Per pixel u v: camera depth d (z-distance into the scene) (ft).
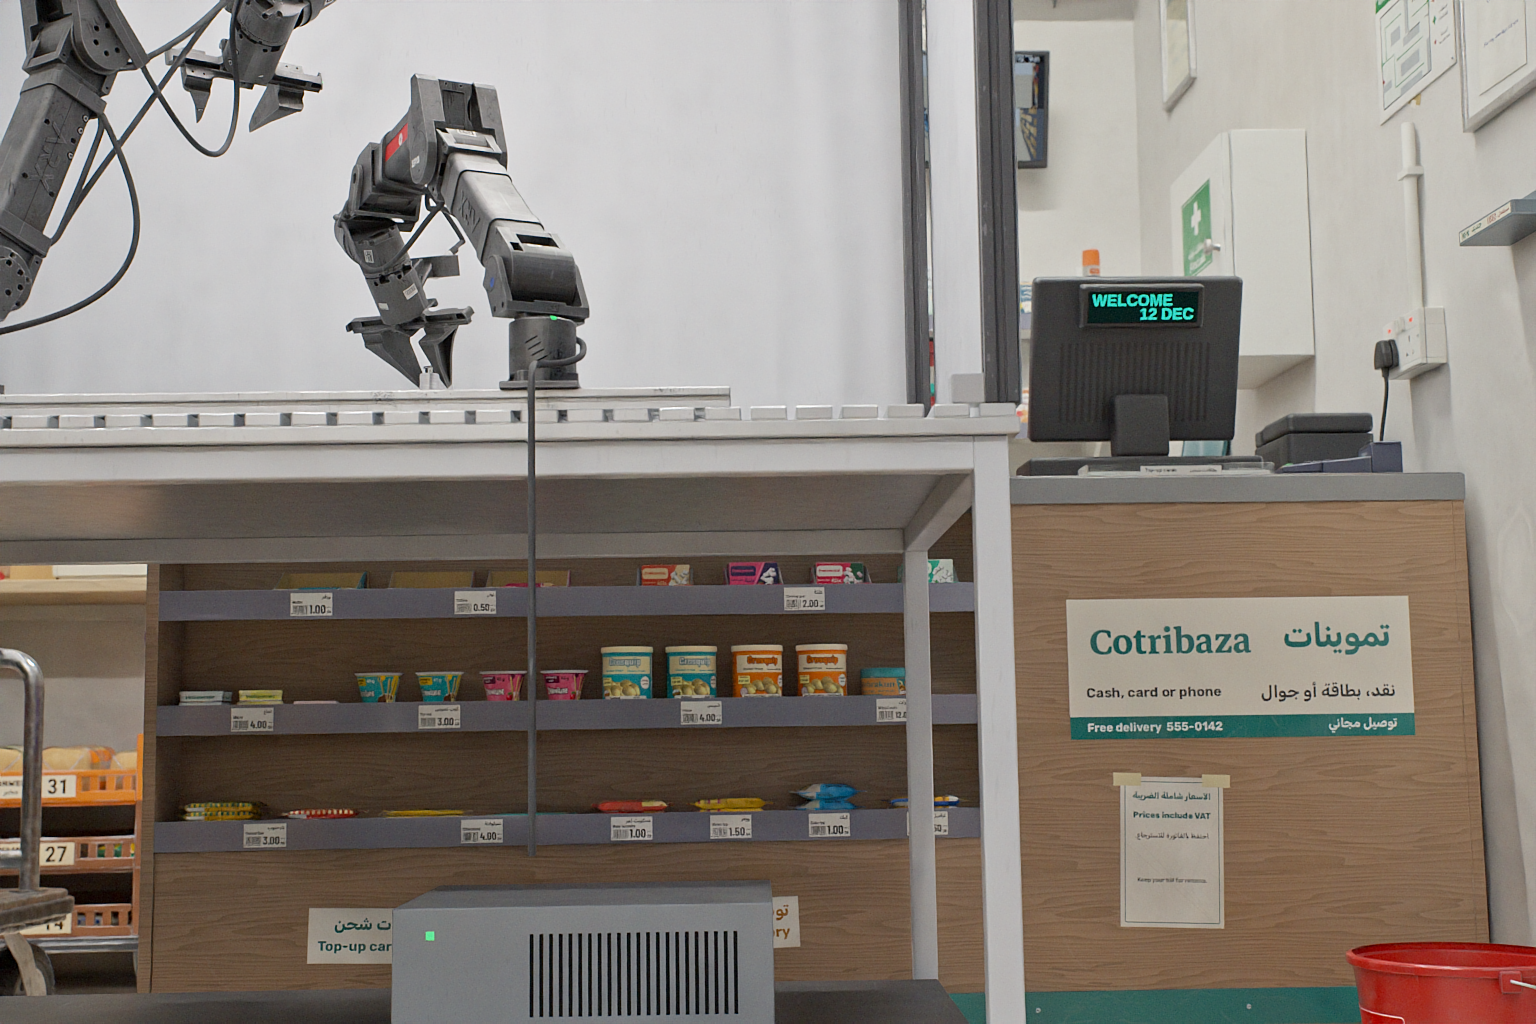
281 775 9.312
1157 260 15.213
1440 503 9.284
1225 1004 8.962
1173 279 10.287
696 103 8.545
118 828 14.755
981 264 5.618
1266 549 9.217
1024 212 15.726
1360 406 10.830
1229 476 9.229
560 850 8.907
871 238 8.485
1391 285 10.365
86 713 14.911
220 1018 7.214
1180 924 8.999
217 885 8.813
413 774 9.344
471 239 6.030
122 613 14.904
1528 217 8.424
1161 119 15.071
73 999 7.821
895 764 9.467
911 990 7.655
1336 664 9.171
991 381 5.556
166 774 9.035
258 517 7.434
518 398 5.596
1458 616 9.229
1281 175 11.665
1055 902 8.983
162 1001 7.706
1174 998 8.953
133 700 14.939
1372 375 10.646
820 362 8.419
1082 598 9.146
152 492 6.626
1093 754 9.068
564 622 9.461
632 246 8.475
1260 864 9.051
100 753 13.910
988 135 5.636
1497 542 9.081
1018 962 5.410
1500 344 9.036
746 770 9.427
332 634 9.398
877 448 5.567
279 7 6.709
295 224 8.480
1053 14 15.921
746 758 9.433
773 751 9.444
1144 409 10.239
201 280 8.437
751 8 8.588
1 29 8.562
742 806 9.063
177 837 8.808
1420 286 9.903
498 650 9.430
